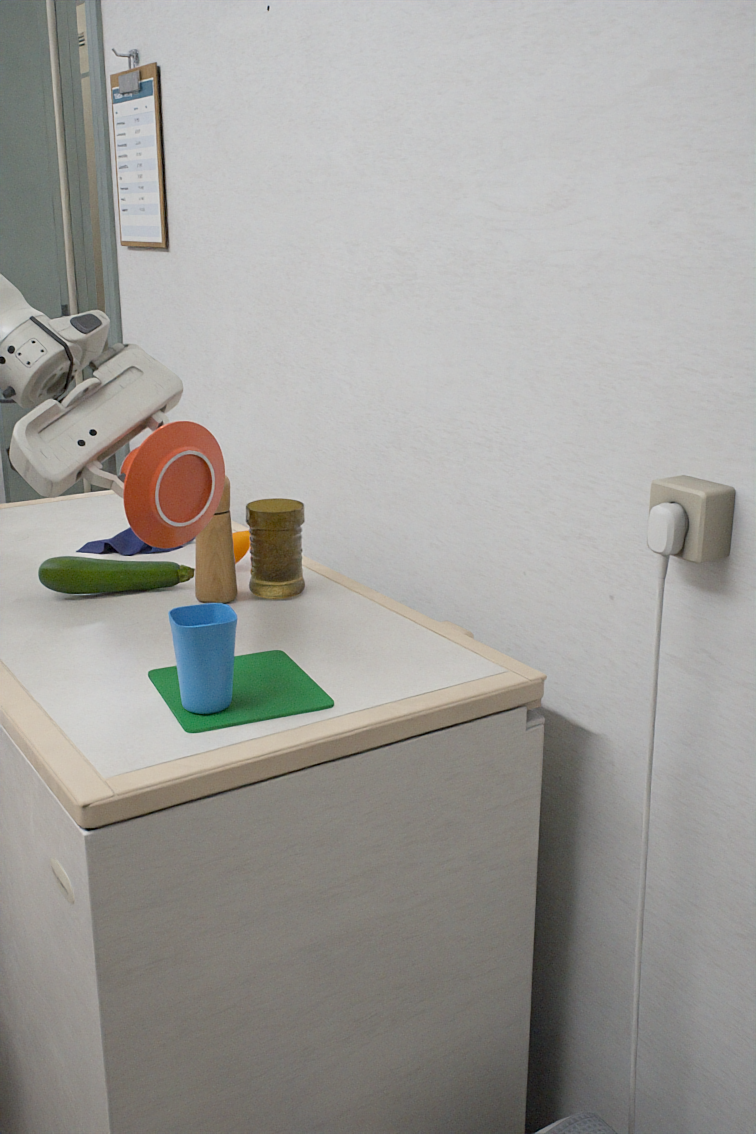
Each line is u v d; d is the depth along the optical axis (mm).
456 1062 1323
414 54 1397
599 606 1273
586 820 1352
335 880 1151
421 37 1380
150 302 2235
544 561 1342
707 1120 1257
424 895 1226
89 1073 1104
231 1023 1123
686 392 1117
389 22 1430
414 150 1429
